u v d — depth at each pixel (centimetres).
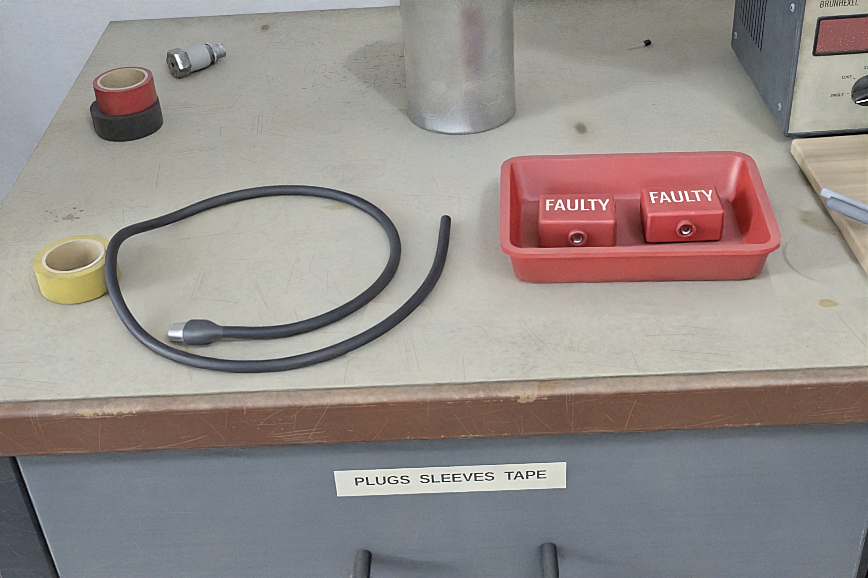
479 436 61.0
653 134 80.9
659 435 63.0
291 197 76.8
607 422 60.3
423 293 65.9
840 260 67.2
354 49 95.9
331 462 64.3
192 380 61.7
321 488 65.5
